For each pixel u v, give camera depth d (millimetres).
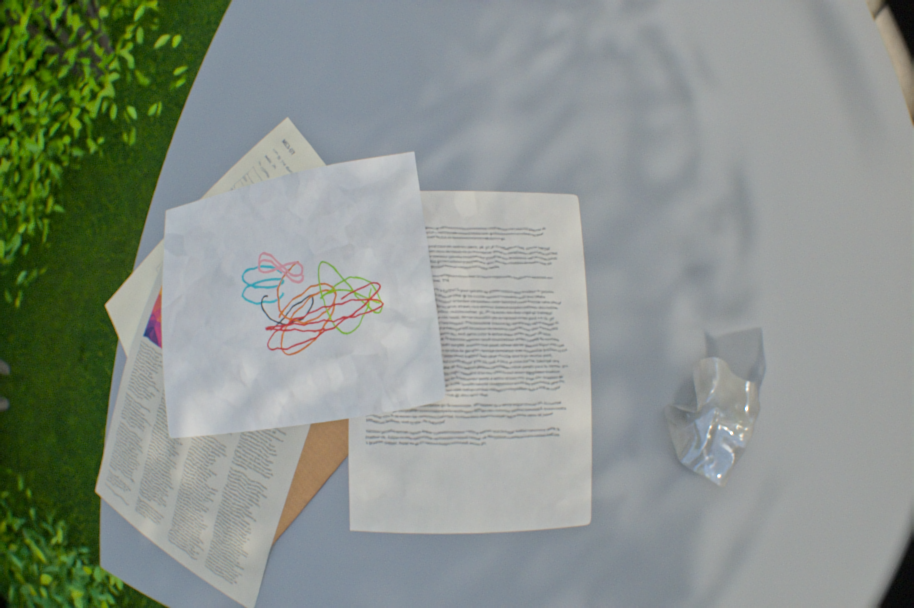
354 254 435
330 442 400
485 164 462
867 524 373
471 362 419
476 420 410
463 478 399
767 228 455
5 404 1081
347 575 379
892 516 371
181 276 430
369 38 496
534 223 449
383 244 437
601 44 501
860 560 362
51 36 1417
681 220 454
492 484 398
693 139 476
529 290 435
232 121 472
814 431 405
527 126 472
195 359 411
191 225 444
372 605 373
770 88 503
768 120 490
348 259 434
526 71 488
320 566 380
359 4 508
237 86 483
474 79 484
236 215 444
